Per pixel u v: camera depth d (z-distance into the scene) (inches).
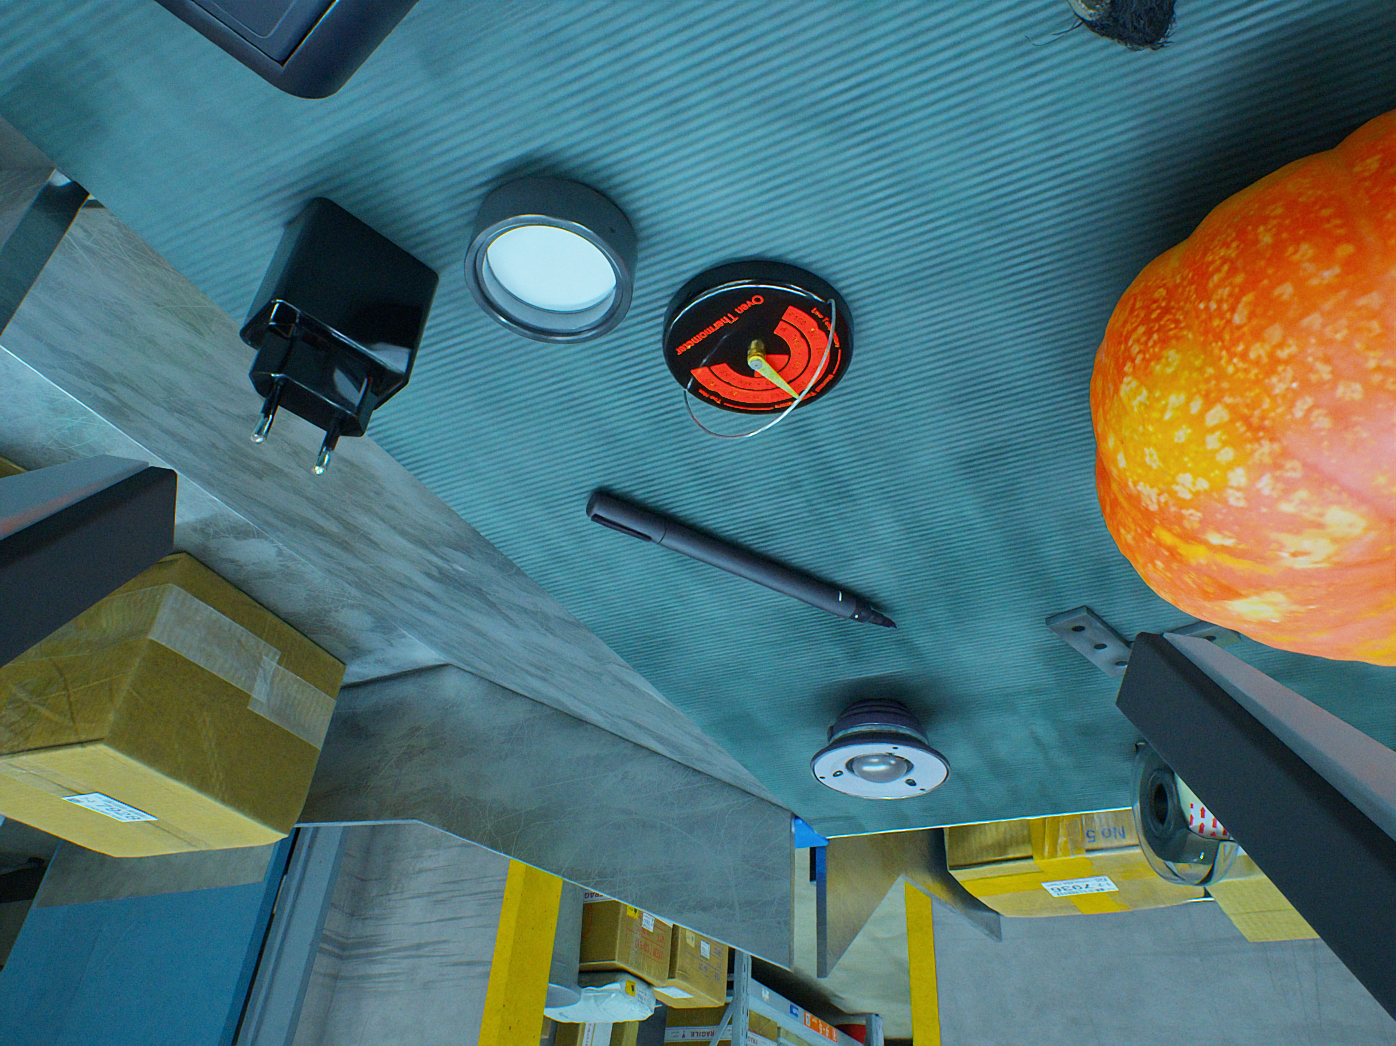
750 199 12.38
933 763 21.38
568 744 33.21
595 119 11.69
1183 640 3.04
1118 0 9.89
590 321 13.20
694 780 30.33
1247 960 75.22
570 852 30.95
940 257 12.87
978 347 14.01
